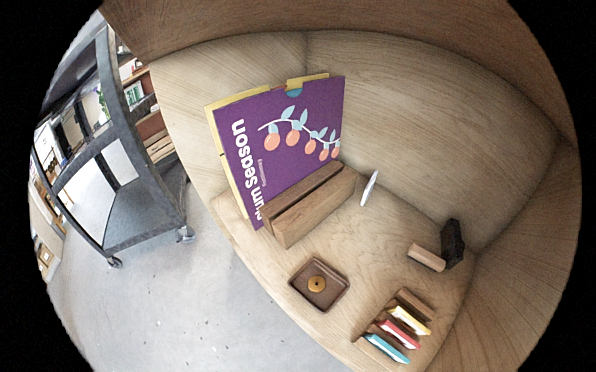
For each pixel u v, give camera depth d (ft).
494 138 0.713
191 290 1.994
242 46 1.113
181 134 1.205
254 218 1.380
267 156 1.148
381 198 1.733
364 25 0.716
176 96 0.999
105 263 1.894
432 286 1.063
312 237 1.463
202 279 2.139
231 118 0.825
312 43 1.437
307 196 1.408
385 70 1.140
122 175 4.062
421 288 1.072
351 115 1.677
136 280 1.888
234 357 1.407
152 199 2.378
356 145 1.846
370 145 1.707
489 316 0.445
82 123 1.194
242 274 2.249
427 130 1.166
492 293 0.570
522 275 0.346
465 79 0.690
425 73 0.911
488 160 0.826
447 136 1.049
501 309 0.375
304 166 1.485
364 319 0.978
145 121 3.570
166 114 1.015
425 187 1.438
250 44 1.144
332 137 1.543
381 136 1.552
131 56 1.222
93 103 10.413
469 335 0.498
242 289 2.095
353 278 1.204
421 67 0.904
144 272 2.035
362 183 1.886
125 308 1.437
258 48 1.218
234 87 1.318
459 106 0.845
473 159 0.939
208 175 1.615
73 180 4.653
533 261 0.291
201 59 0.960
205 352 1.379
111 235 1.772
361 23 0.664
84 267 1.546
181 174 2.764
